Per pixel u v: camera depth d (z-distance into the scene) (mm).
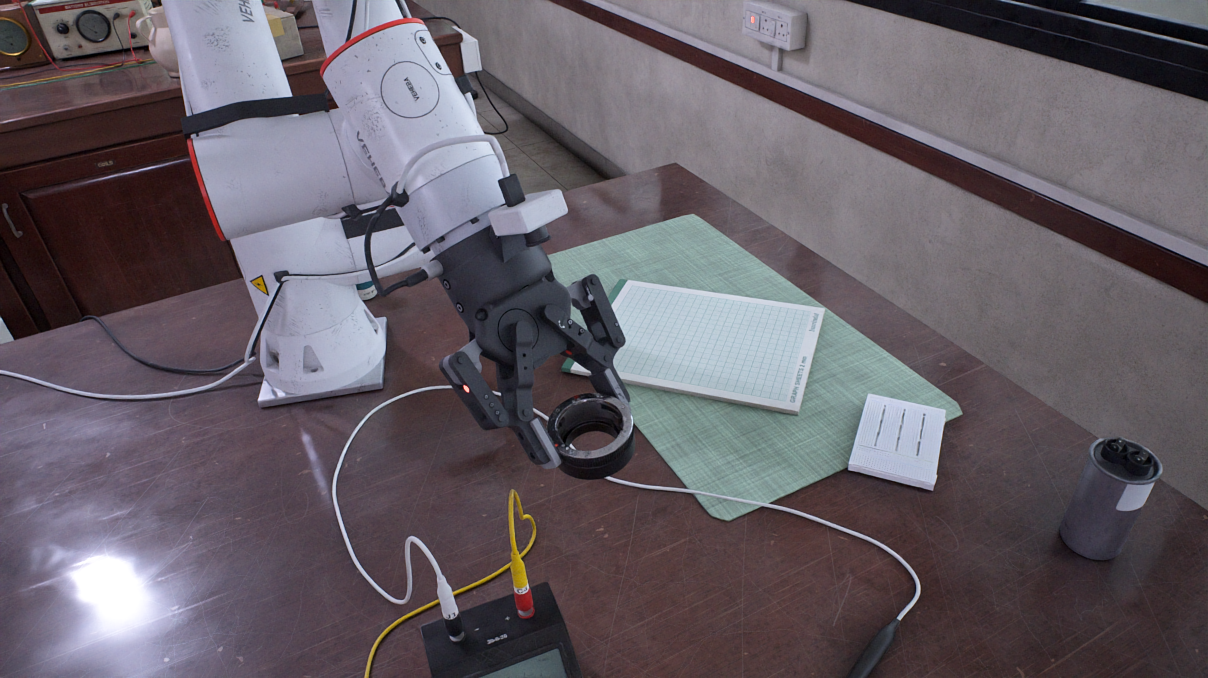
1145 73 1325
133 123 2051
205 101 590
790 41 2061
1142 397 1520
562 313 562
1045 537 709
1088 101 1438
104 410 942
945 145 1751
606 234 1229
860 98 1967
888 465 780
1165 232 1369
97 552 760
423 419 895
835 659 626
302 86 2195
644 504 772
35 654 669
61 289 2159
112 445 889
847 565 699
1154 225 1392
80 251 2133
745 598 677
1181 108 1295
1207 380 1394
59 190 2038
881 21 1828
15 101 2033
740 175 2562
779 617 660
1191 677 592
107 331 1078
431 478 818
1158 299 1432
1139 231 1410
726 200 1301
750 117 2414
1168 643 616
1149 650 613
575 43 3399
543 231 498
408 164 496
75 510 808
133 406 946
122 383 985
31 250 2077
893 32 1806
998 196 1670
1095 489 653
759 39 2170
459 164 517
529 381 542
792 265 1121
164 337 1066
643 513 763
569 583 701
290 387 924
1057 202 1549
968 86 1667
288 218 602
